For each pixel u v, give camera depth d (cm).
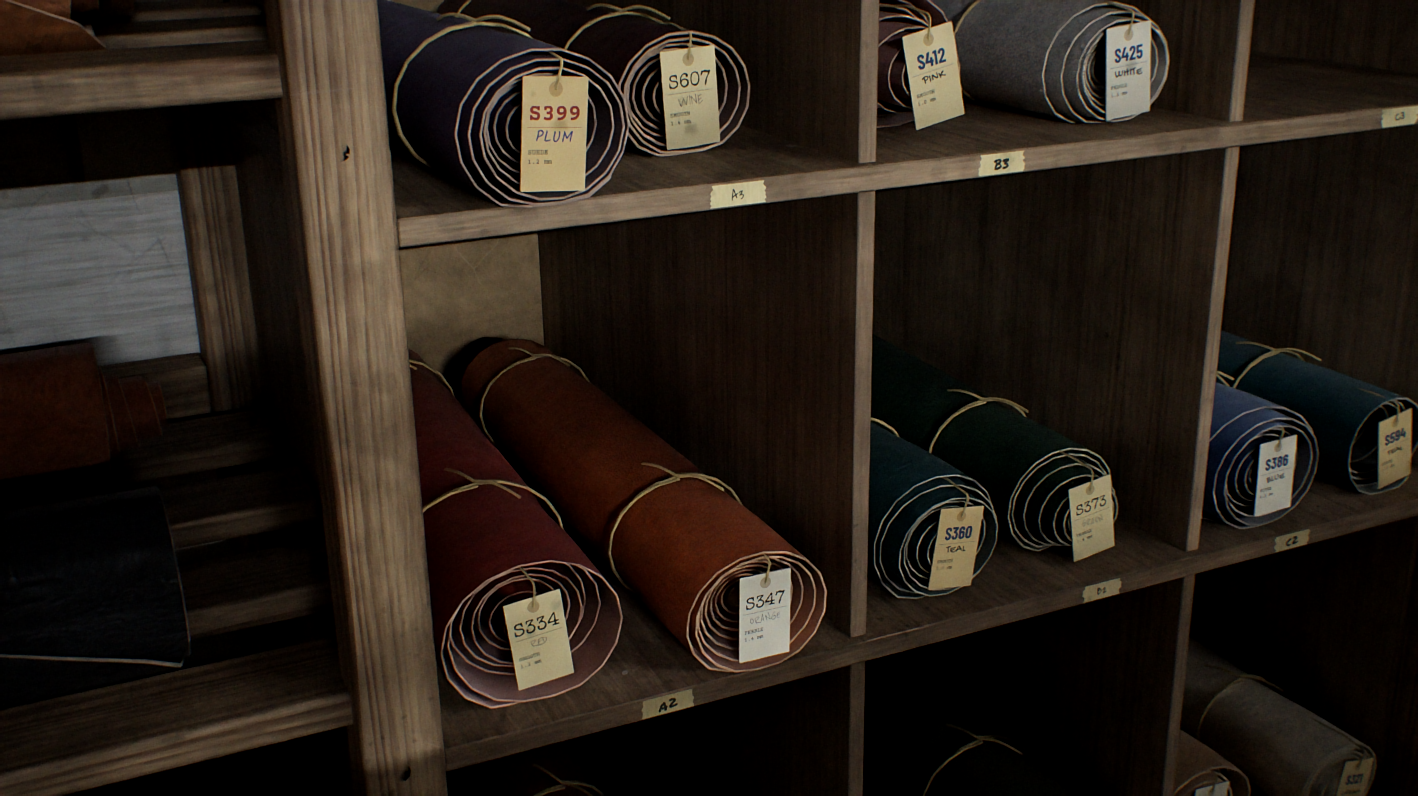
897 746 124.5
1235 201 132.3
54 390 103.2
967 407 111.8
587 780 114.3
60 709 80.2
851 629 94.1
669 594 89.9
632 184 79.7
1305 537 108.7
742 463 105.1
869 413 89.6
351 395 74.3
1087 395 112.2
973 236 122.5
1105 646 115.1
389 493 76.7
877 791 119.4
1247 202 131.1
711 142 87.9
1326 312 125.0
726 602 93.2
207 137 120.4
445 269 136.4
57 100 66.3
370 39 69.5
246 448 117.8
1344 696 129.9
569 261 132.1
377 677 79.6
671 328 113.1
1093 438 112.4
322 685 82.1
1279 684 136.9
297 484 108.9
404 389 75.3
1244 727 127.7
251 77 69.5
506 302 139.9
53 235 122.1
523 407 116.1
